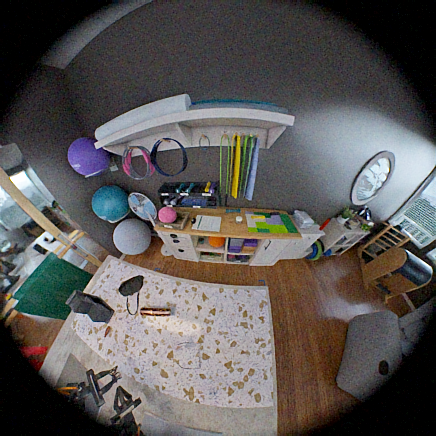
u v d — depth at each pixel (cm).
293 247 117.8
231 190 110.5
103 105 48.3
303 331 67.1
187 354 31.2
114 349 24.6
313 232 94.1
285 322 80.2
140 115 41.8
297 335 65.7
